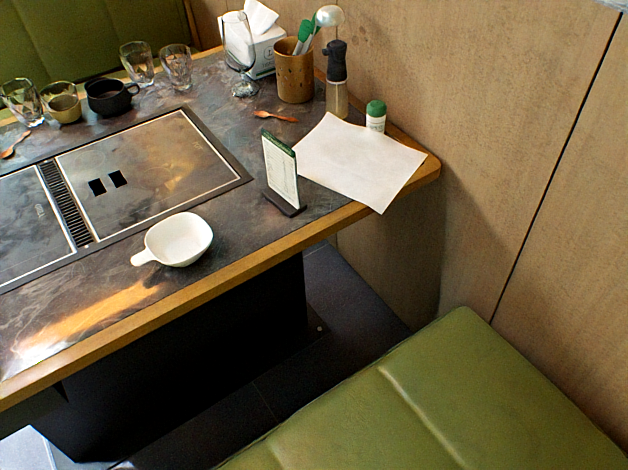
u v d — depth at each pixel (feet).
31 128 4.195
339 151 3.869
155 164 3.847
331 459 3.367
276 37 4.416
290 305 5.202
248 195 3.581
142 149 3.973
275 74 4.633
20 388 2.663
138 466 4.735
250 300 4.730
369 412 3.576
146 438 4.873
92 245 3.302
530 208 3.270
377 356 5.409
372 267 5.706
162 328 4.241
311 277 6.134
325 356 5.428
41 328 2.902
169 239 3.249
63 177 3.780
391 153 3.834
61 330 2.889
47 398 2.881
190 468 4.709
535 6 2.614
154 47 6.923
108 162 3.880
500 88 3.043
